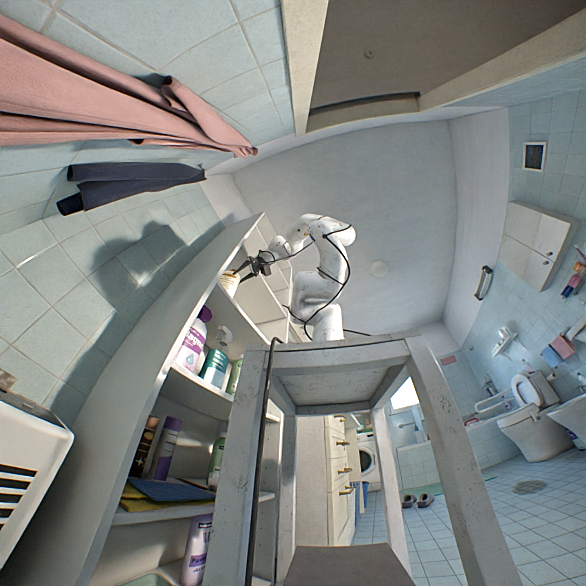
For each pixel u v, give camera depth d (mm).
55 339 264
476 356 2121
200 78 187
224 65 173
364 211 2050
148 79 131
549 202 623
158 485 210
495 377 1627
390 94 776
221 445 517
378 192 1886
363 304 3027
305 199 1992
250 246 1207
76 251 368
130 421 206
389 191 1865
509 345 1390
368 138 1497
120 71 90
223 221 1407
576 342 560
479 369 2032
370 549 130
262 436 165
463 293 2322
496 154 896
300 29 116
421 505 574
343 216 2107
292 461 381
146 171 426
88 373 322
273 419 612
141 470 252
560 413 414
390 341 289
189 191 1034
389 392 374
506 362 1430
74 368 289
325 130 1147
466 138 1113
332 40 775
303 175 1814
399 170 1690
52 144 118
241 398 237
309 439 573
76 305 348
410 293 2854
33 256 236
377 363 269
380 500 897
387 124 1328
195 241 1009
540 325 937
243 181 1856
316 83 1130
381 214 2057
